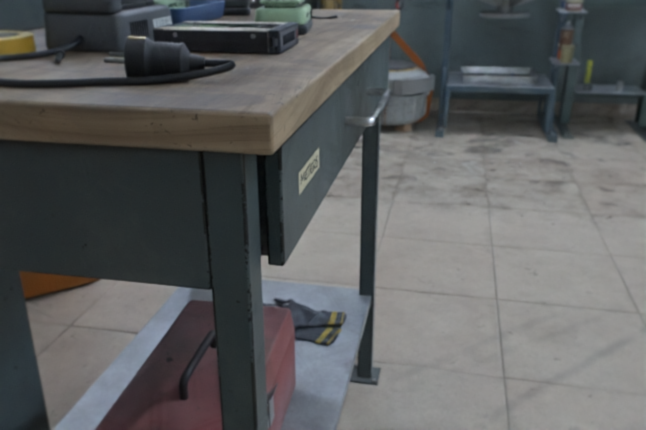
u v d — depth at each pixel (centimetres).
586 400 152.4
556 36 366.9
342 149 82.0
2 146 53.0
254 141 46.0
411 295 199.5
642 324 183.6
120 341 176.5
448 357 168.6
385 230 247.0
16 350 102.3
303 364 125.6
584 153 341.7
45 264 56.6
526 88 360.6
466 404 151.0
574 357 168.5
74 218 54.2
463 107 435.7
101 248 54.7
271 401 95.7
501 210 266.0
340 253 228.0
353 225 251.9
